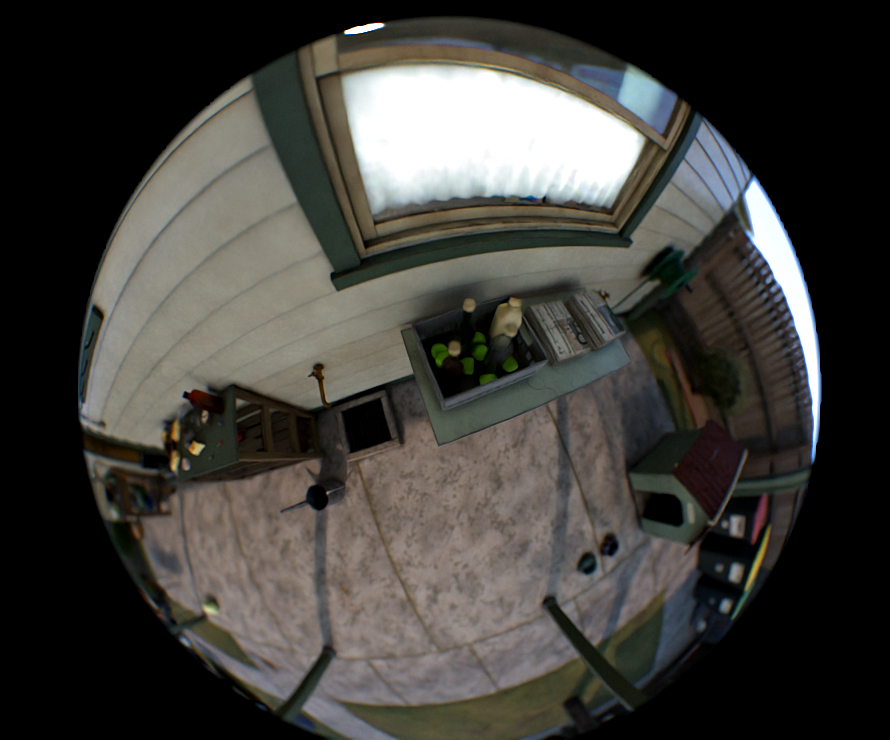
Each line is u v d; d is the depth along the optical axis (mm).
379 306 707
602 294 1240
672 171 252
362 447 1294
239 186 170
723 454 714
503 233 569
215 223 195
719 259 831
